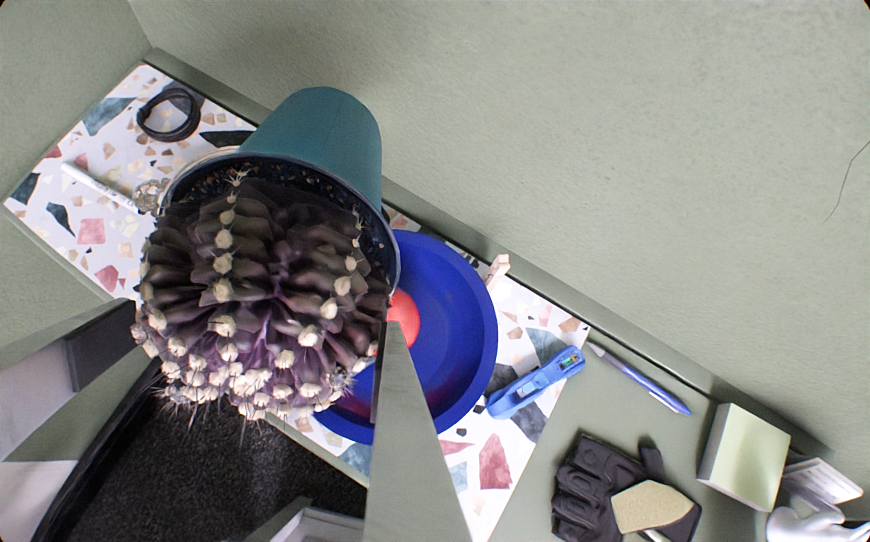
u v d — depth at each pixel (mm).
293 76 450
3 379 81
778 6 177
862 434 407
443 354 455
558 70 279
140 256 458
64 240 453
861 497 524
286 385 123
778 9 178
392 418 87
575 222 402
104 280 444
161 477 1020
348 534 903
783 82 204
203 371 120
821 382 384
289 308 119
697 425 464
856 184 220
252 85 513
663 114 263
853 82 180
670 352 491
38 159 495
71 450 850
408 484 69
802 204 254
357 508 1053
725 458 433
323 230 123
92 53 488
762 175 256
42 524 828
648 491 416
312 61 411
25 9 372
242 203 118
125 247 459
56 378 99
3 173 456
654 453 439
